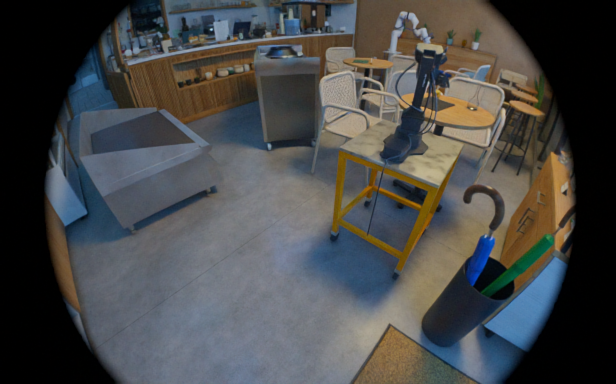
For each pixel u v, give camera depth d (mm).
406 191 1933
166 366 944
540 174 1268
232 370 955
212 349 1020
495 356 948
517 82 3114
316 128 2405
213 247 1488
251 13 5582
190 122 3146
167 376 911
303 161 2308
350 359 996
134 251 1446
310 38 4015
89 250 1432
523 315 832
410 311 1162
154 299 1198
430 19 3660
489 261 852
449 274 1322
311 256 1435
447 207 1778
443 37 3678
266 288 1271
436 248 1473
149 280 1287
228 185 2003
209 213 1733
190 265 1379
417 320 1123
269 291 1258
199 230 1600
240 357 999
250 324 1119
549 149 2458
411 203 1506
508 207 1772
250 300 1217
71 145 2798
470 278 767
